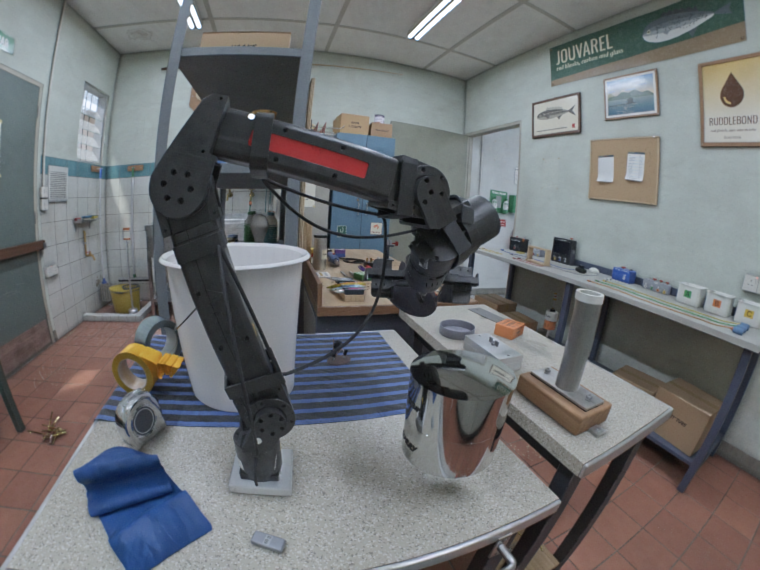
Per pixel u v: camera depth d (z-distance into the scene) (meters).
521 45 2.457
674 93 1.298
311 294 1.082
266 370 0.331
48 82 1.373
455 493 0.377
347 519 0.328
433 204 0.348
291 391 0.607
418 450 0.344
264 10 2.102
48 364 1.506
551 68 2.295
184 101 2.748
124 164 2.687
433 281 0.432
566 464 0.369
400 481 0.401
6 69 0.965
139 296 2.777
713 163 1.160
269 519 0.310
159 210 0.238
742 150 0.977
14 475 0.685
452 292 0.500
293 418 0.351
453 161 3.768
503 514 0.333
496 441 0.339
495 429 0.325
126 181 2.743
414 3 2.039
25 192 1.398
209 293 0.288
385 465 0.433
